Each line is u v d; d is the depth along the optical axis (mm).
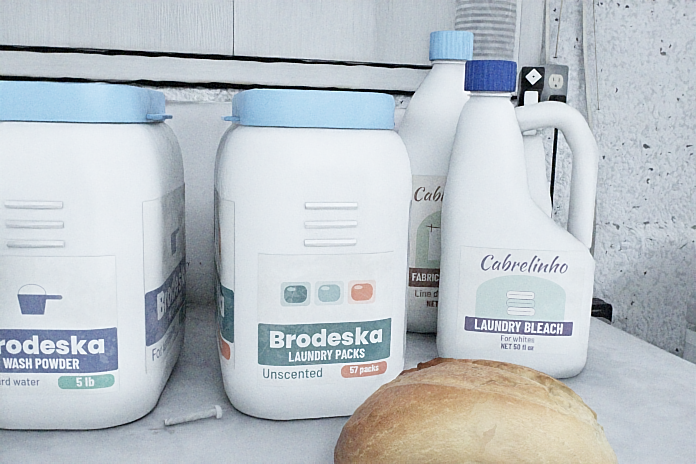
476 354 557
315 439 448
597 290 1516
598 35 1420
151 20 1152
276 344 454
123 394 446
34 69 1121
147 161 443
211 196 804
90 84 421
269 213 441
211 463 413
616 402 521
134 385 450
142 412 464
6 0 1086
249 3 1193
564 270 539
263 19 1204
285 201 439
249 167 442
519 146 543
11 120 422
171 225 504
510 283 543
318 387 465
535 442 321
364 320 464
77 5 1116
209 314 721
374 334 468
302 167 439
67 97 419
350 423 368
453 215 550
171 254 506
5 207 412
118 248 429
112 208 424
